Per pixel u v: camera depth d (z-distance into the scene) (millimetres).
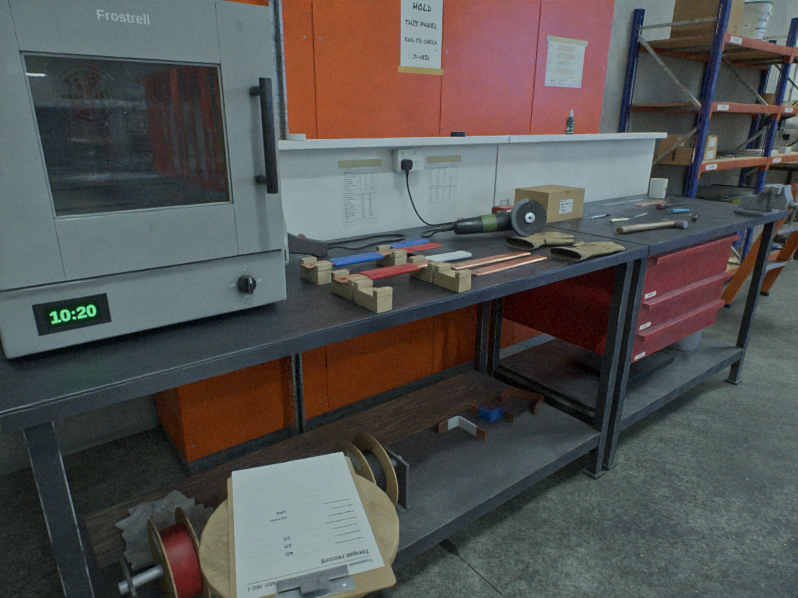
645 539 1731
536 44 2501
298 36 1804
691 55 4103
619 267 1776
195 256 993
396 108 2120
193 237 982
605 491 1954
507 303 2384
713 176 5031
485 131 2449
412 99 2155
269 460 1784
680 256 1920
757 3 3690
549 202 2080
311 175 1692
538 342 3200
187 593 1151
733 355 2626
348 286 1192
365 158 1798
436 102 2233
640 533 1756
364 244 1734
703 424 2388
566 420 2038
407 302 1191
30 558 1641
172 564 1132
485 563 1634
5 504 1868
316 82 1886
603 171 2671
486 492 1643
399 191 1923
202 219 983
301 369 2030
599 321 2028
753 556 1667
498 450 1851
